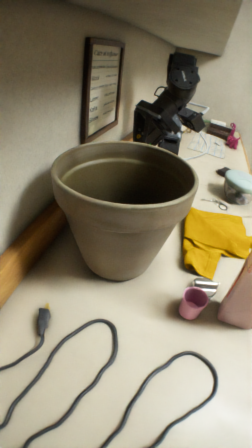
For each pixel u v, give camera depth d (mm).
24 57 301
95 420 299
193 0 233
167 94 489
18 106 346
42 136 446
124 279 497
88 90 514
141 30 685
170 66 452
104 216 339
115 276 483
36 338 393
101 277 508
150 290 494
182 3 264
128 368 371
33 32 285
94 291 481
